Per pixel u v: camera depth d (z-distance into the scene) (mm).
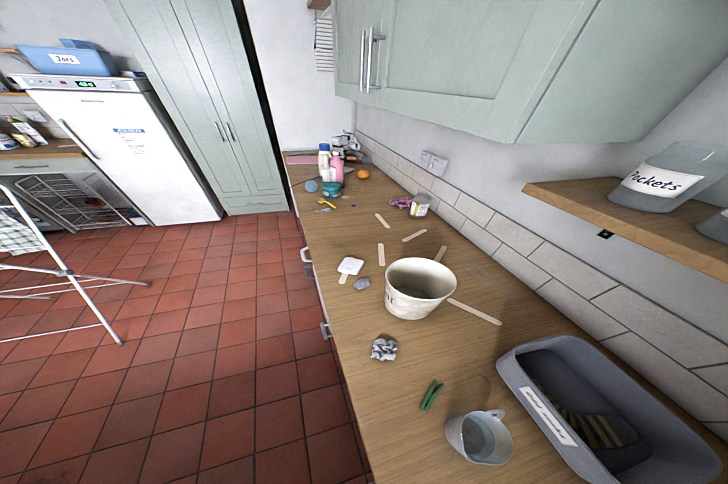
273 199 2466
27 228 1066
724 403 411
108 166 1724
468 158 847
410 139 1182
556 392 477
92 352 1256
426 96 505
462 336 578
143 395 1102
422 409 440
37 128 1857
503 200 750
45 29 1498
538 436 418
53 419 1014
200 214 2247
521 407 455
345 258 784
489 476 373
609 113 363
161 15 1306
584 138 392
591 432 417
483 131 389
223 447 962
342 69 989
